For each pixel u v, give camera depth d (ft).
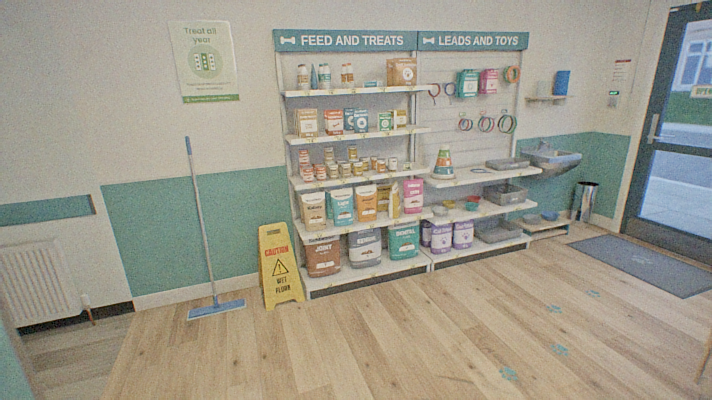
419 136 9.800
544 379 6.271
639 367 6.443
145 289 8.582
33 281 7.386
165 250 8.469
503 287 9.049
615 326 7.506
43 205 7.289
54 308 7.695
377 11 8.508
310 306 8.577
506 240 10.687
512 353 6.882
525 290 8.886
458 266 10.142
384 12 8.572
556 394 5.964
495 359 6.752
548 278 9.372
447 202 10.497
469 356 6.849
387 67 8.505
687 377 6.195
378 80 8.913
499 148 10.896
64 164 7.261
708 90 9.151
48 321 8.038
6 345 4.168
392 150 9.641
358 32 8.219
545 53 10.566
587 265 9.933
